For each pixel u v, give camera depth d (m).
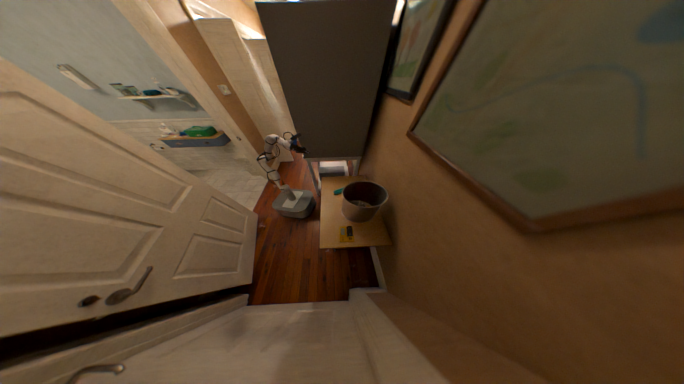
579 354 0.206
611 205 0.163
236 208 1.359
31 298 0.353
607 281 0.181
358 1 0.526
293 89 0.780
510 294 0.285
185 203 0.852
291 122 3.115
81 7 0.994
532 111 0.228
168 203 0.757
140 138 1.971
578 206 0.192
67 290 0.402
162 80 1.391
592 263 0.190
